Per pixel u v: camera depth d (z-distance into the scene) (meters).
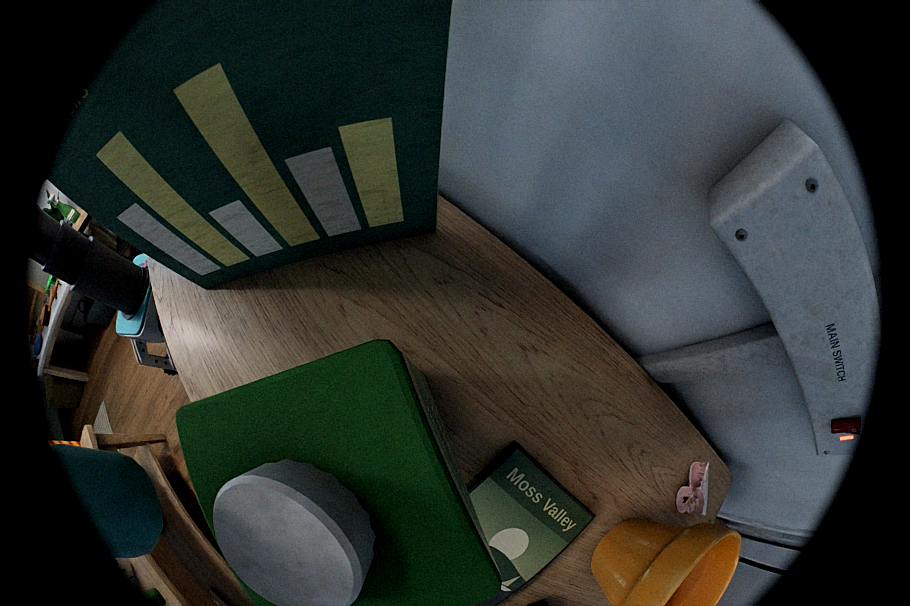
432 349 0.234
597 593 0.144
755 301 0.108
